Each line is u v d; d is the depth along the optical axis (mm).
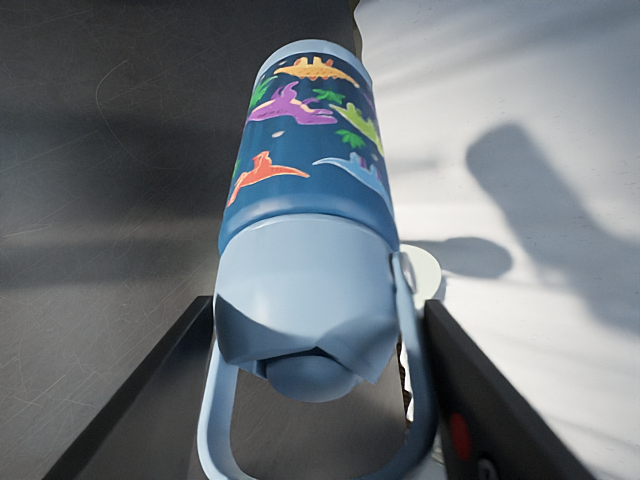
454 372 80
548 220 477
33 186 296
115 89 336
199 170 401
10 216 287
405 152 598
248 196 113
